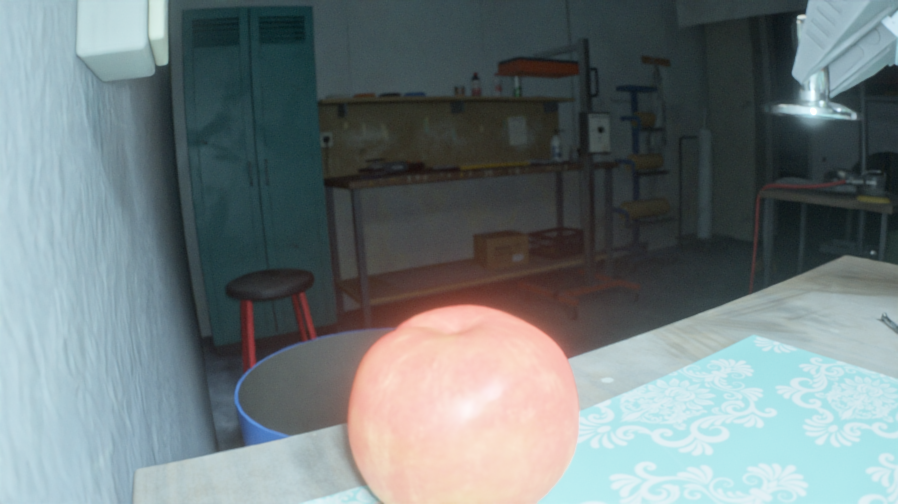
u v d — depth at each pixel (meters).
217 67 2.450
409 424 0.153
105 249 0.288
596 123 2.983
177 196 2.217
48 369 0.140
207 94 2.451
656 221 4.107
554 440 0.162
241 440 1.876
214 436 1.629
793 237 5.033
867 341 0.300
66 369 0.162
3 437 0.092
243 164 2.600
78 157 0.229
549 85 3.966
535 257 3.736
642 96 4.463
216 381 2.411
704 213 4.603
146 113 0.727
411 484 0.155
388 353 0.170
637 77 4.404
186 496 0.198
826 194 1.776
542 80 3.928
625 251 4.627
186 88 2.394
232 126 2.540
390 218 3.521
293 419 1.270
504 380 0.158
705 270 3.967
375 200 3.451
